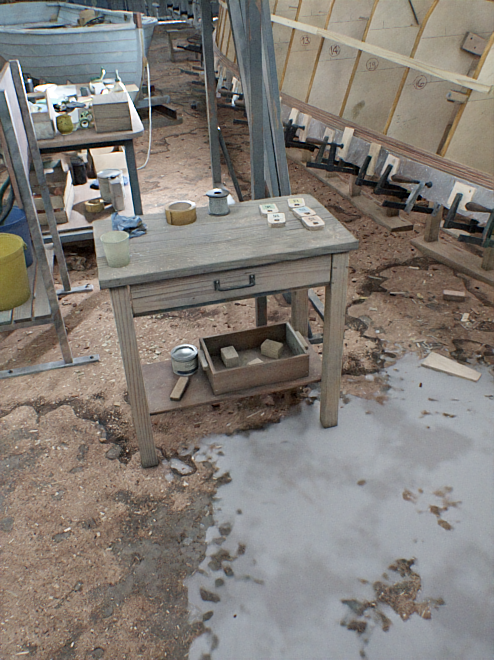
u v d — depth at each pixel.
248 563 1.747
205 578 1.711
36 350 2.693
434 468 2.031
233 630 1.578
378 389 2.398
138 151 5.329
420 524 1.840
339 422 2.242
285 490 1.974
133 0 13.979
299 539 1.810
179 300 1.757
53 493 2.002
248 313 2.914
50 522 1.901
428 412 2.271
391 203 2.511
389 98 3.285
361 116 3.290
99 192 3.788
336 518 1.871
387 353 2.603
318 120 3.333
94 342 2.733
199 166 4.912
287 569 1.725
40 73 5.837
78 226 3.333
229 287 1.737
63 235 3.280
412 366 2.517
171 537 1.835
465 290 3.037
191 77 8.260
